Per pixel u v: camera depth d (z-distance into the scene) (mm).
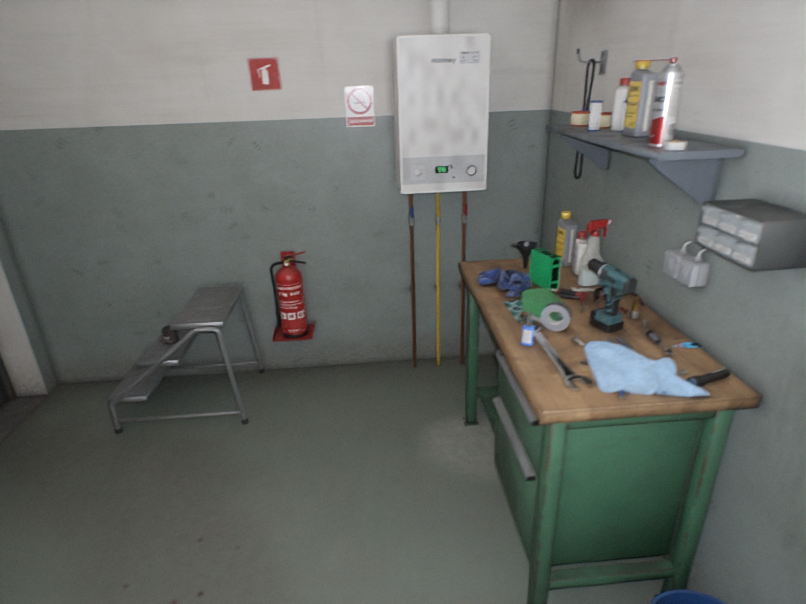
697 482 1527
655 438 1503
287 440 2636
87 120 2632
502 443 1967
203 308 2713
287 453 2544
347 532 2089
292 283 2881
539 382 1460
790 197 1254
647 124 1674
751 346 1413
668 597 1455
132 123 2655
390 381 3117
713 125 1512
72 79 2554
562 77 2605
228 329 3156
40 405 2996
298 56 2594
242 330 3166
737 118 1414
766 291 1348
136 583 1905
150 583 1903
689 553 1634
